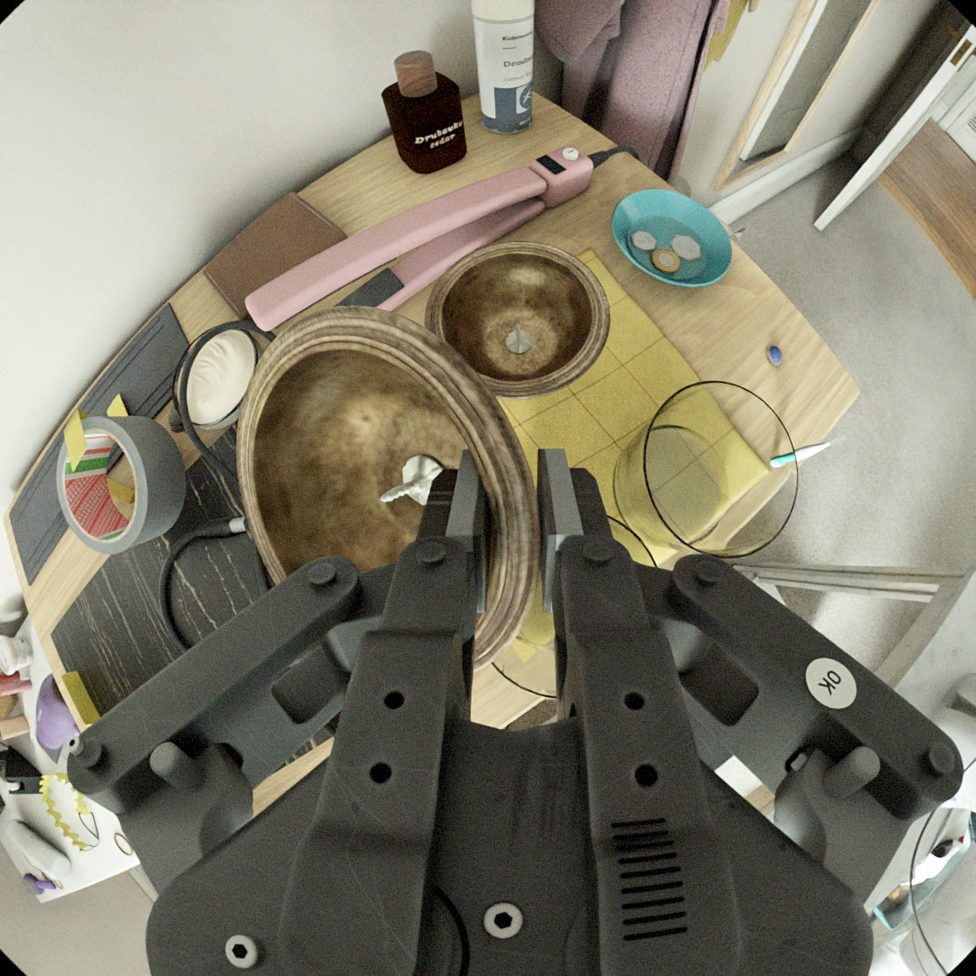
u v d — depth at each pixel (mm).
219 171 271
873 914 566
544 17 257
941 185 1277
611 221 280
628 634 52
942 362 1147
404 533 158
